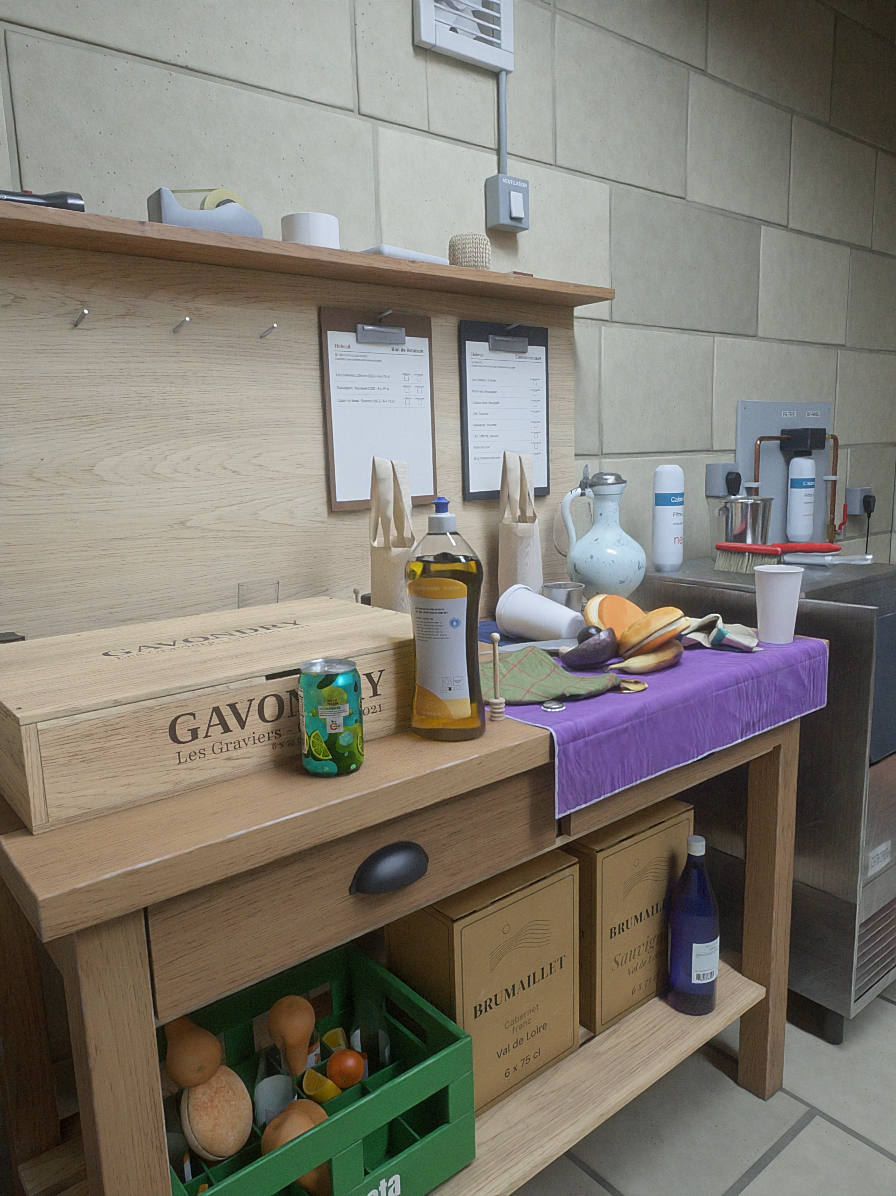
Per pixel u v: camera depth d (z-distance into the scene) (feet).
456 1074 3.651
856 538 8.985
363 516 4.916
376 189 4.815
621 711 3.584
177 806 2.716
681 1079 5.299
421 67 4.890
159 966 2.502
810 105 7.445
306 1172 3.198
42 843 2.481
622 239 6.129
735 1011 4.793
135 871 2.327
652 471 6.665
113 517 4.024
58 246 3.737
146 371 4.040
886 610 5.946
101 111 3.850
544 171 5.579
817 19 7.352
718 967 5.191
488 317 5.327
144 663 3.073
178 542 4.239
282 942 2.764
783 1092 5.183
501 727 3.390
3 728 2.670
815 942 5.476
